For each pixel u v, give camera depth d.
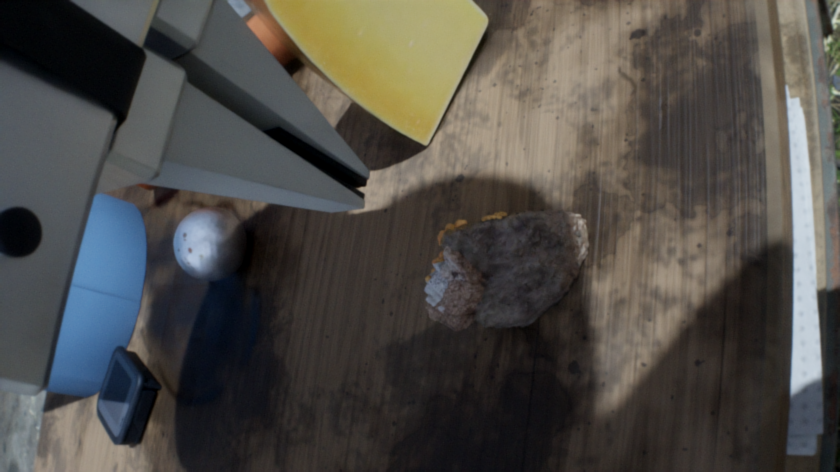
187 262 0.341
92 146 0.077
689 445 0.182
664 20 0.228
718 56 0.210
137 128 0.098
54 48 0.070
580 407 0.211
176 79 0.105
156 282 0.439
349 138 0.335
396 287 0.283
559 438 0.212
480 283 0.205
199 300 0.391
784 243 0.188
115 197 0.541
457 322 0.212
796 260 0.624
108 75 0.077
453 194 0.276
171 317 0.410
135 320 0.444
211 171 0.116
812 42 0.733
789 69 0.730
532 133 0.256
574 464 0.206
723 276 0.190
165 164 0.110
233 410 0.338
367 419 0.272
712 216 0.198
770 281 0.180
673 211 0.207
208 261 0.339
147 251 0.463
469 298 0.204
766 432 0.170
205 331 0.376
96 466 0.436
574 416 0.211
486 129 0.273
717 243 0.194
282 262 0.343
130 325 0.442
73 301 0.408
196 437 0.355
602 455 0.200
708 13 0.216
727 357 0.183
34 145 0.070
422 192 0.288
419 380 0.260
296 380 0.310
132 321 0.442
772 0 0.218
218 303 0.375
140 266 0.453
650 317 0.203
